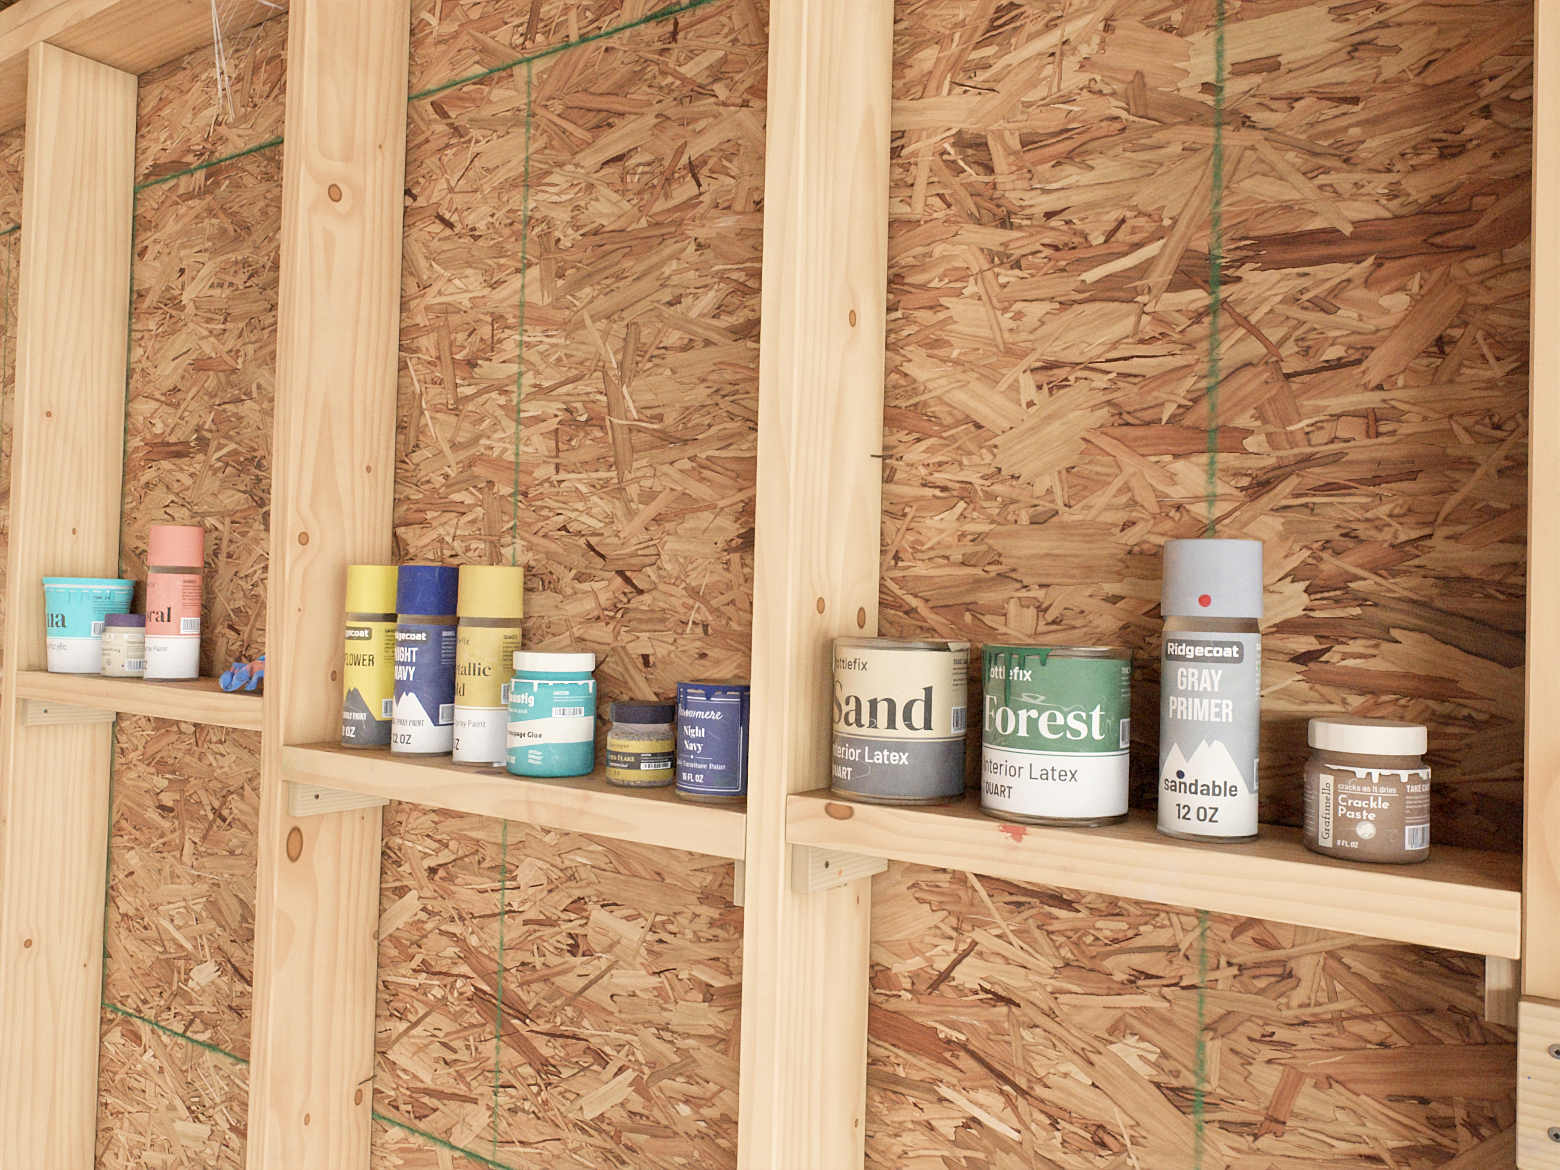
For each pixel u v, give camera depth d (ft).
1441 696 2.766
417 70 4.912
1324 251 2.940
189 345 5.809
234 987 5.414
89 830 5.996
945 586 3.487
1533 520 2.280
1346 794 2.532
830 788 3.349
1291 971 2.926
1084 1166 3.197
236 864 5.439
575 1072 4.234
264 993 4.503
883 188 3.602
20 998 5.749
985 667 3.024
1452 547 2.763
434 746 4.295
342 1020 4.723
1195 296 3.112
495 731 4.095
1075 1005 3.226
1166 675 2.787
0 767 5.761
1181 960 3.074
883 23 3.593
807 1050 3.318
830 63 3.366
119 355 6.092
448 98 4.798
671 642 4.056
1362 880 2.427
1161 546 3.139
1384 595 2.839
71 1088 5.938
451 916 4.623
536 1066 4.341
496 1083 4.451
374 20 4.801
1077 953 3.228
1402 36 2.859
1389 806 2.500
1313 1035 2.893
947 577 3.484
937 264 3.537
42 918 5.824
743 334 3.930
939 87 3.554
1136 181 3.210
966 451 3.464
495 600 4.097
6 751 5.732
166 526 5.249
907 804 3.088
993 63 3.458
